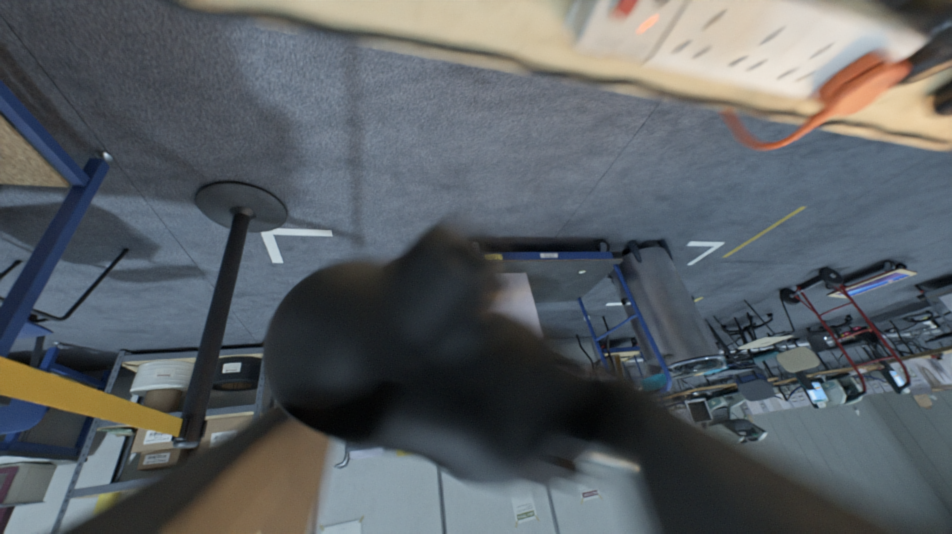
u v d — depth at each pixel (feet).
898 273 11.247
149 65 3.280
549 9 0.880
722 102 1.197
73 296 6.297
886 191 7.446
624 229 7.174
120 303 6.729
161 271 6.050
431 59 3.623
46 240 3.309
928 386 16.908
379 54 3.504
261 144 4.187
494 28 0.900
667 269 7.236
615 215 6.674
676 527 0.196
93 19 2.922
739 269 10.087
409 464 10.084
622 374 0.264
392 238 6.232
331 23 0.835
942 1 0.680
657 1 0.796
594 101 4.371
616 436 0.269
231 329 8.460
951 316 23.336
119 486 7.232
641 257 7.427
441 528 9.478
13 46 2.998
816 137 5.596
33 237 4.925
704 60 0.943
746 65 0.976
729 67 0.973
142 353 8.889
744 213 7.346
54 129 3.662
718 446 0.176
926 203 8.225
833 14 0.886
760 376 13.778
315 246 6.095
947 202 8.348
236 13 0.753
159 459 7.839
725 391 16.659
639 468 0.234
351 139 4.317
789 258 9.933
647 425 0.224
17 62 3.103
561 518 10.340
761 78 1.022
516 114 4.364
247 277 6.613
